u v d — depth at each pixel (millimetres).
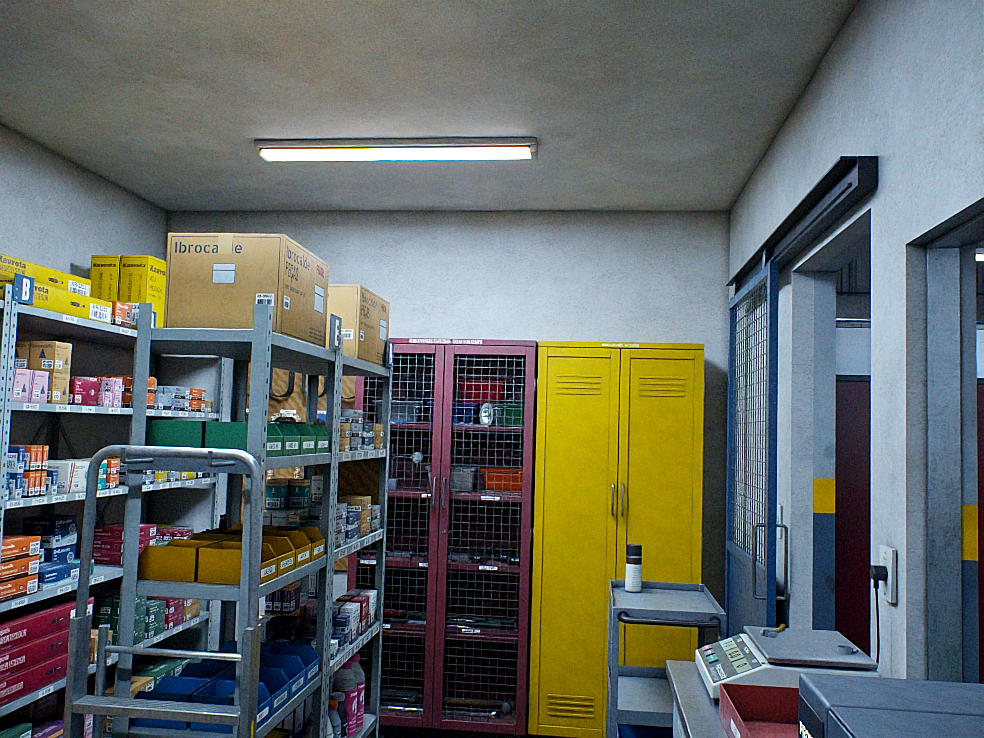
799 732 962
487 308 4786
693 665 2114
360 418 2956
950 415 1942
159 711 1890
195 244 2197
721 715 1688
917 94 1934
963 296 1965
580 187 4301
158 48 2844
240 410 2671
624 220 4728
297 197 4658
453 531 4705
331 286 2926
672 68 2875
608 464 4230
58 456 4076
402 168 4078
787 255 3059
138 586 2053
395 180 4279
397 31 2669
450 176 4183
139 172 4279
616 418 4239
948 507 1929
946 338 1955
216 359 4955
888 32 2140
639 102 3178
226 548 2198
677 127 3423
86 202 4253
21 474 3195
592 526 4222
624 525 4198
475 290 4801
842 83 2538
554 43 2718
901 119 2033
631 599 3483
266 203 4805
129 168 4216
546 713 4185
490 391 4606
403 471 4762
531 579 4359
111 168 4225
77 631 1932
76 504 4227
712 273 4651
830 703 870
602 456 4240
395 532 4743
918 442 1955
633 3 2450
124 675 2038
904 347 1980
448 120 3425
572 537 4230
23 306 3166
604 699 4152
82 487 3577
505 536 4669
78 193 4186
